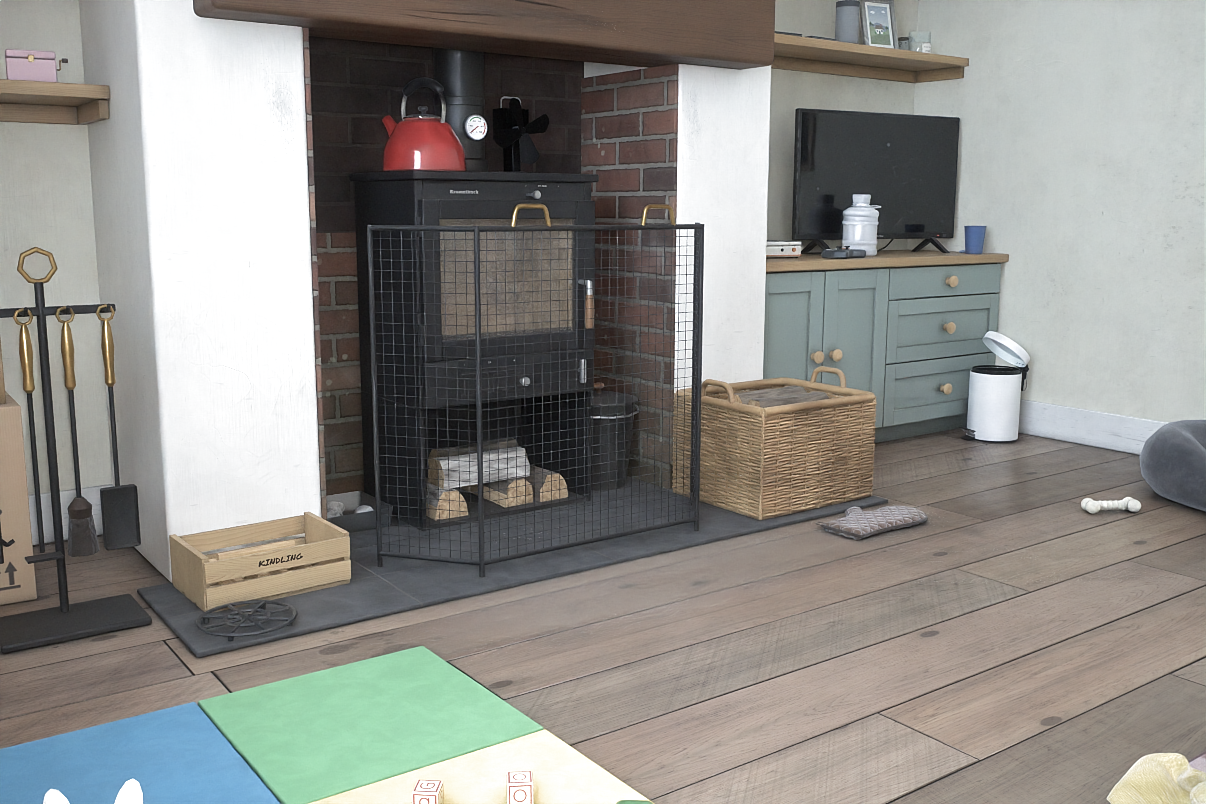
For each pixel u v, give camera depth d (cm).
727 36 288.4
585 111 330.3
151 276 226.5
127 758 160.9
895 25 397.2
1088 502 295.5
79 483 212.6
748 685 189.2
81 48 257.5
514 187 275.6
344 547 233.8
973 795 153.8
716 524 281.0
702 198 307.1
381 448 288.5
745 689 187.5
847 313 357.4
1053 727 174.2
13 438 221.8
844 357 359.4
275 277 240.7
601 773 157.4
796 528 281.5
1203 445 315.7
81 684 188.1
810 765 161.9
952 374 393.2
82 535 212.4
